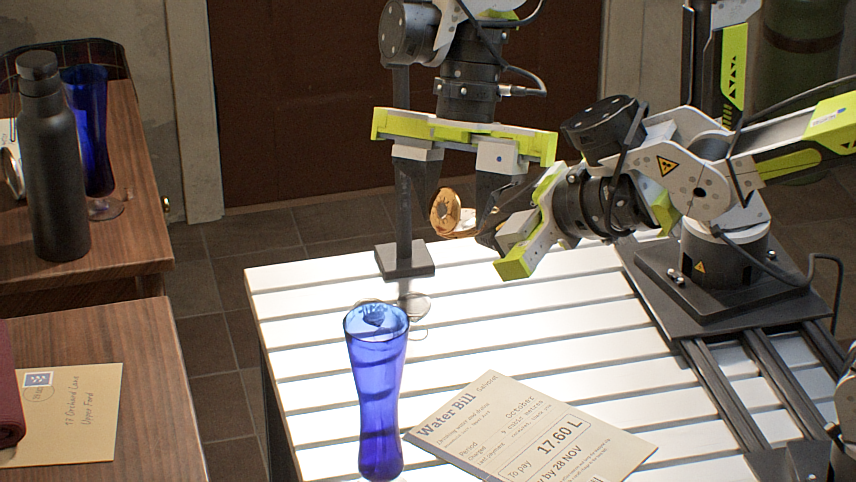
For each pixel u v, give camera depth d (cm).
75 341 186.4
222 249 367.4
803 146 139.6
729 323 183.1
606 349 184.0
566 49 379.2
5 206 229.8
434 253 200.5
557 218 155.5
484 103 161.9
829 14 363.6
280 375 181.0
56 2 343.4
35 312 221.1
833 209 377.0
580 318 188.9
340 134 376.9
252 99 367.1
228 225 375.7
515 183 163.0
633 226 149.5
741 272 184.7
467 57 160.8
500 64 161.6
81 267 216.9
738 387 178.0
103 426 173.6
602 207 151.9
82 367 182.1
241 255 365.4
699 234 183.5
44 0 342.6
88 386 179.3
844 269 356.9
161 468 168.2
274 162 376.6
